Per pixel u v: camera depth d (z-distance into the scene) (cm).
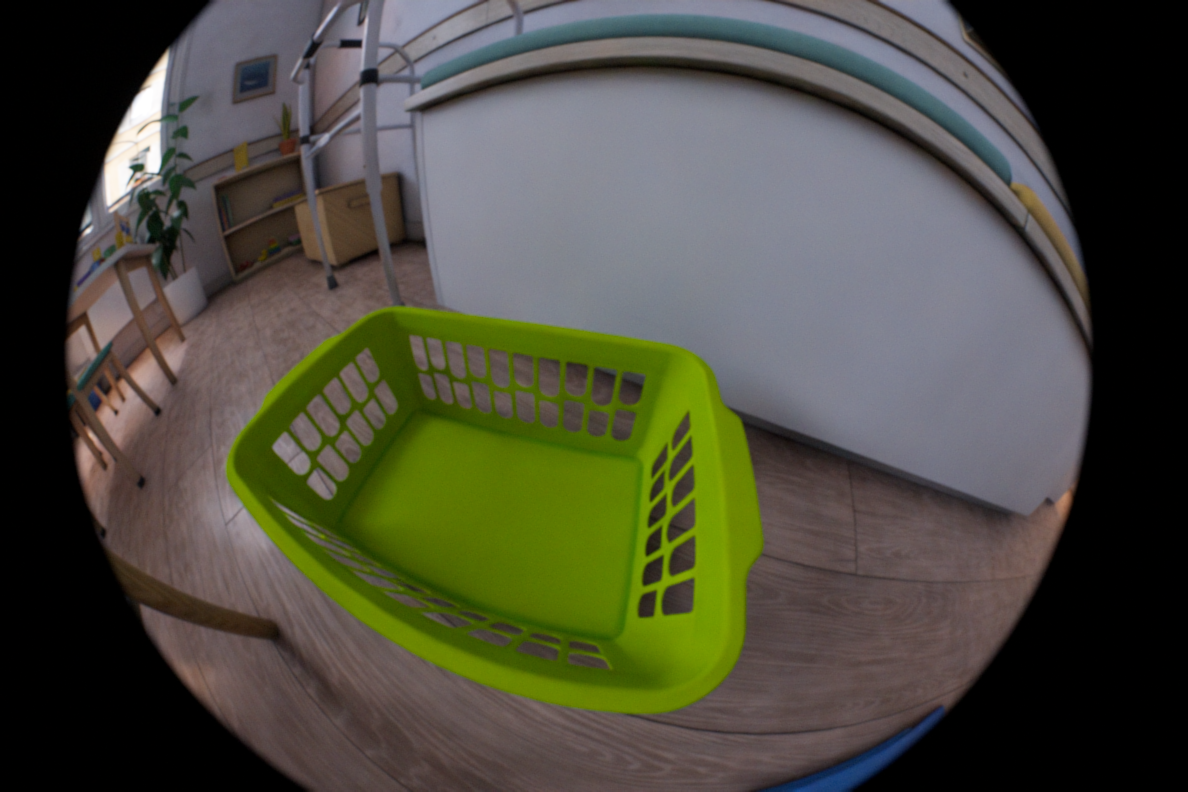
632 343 25.1
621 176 24.4
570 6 36.0
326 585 7.4
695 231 24.1
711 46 12.1
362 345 26.4
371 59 21.1
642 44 14.2
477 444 32.1
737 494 13.5
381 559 19.2
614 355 25.7
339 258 83.9
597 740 8.3
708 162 20.0
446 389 39.6
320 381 21.0
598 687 6.2
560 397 29.3
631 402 39.7
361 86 23.9
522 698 11.5
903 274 14.5
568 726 9.5
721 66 13.5
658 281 28.8
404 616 8.0
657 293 29.6
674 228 25.0
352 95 75.9
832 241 17.7
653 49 14.2
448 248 41.0
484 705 10.4
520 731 8.7
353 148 98.0
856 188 14.0
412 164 87.7
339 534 19.4
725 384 31.1
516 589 19.5
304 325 52.6
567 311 36.7
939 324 13.4
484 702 10.6
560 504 26.9
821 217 17.3
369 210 87.7
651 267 28.3
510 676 6.3
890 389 19.7
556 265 33.7
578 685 6.3
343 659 9.7
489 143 28.0
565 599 19.1
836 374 23.1
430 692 10.2
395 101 72.5
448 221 37.9
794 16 18.0
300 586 13.7
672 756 6.1
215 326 52.1
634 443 30.7
